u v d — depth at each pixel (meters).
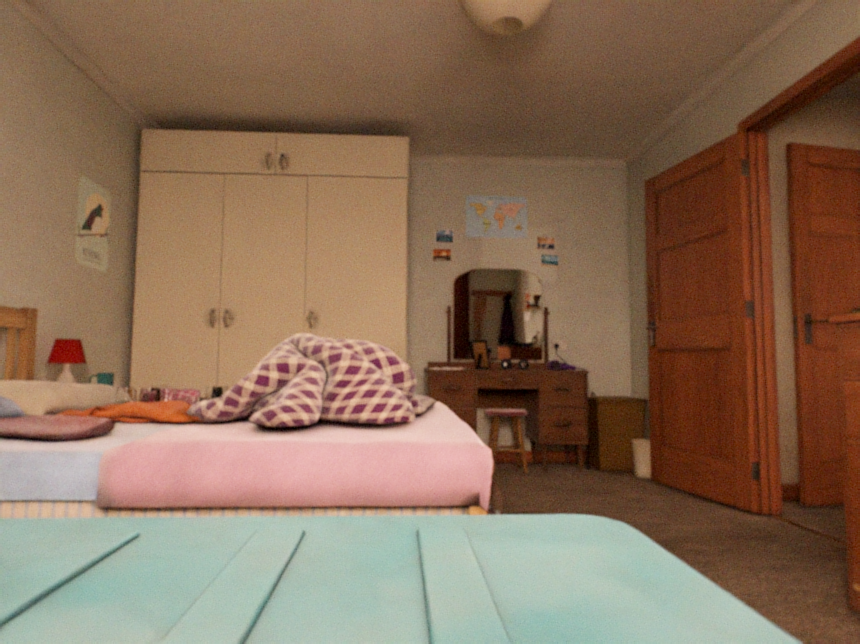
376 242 3.912
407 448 1.356
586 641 0.171
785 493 3.242
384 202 3.935
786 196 3.392
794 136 3.423
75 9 2.758
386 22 2.843
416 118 3.938
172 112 3.874
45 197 2.900
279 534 0.267
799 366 3.108
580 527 0.294
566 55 3.130
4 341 2.611
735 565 2.158
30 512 1.331
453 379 4.043
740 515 2.899
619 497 3.284
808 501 3.055
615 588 0.213
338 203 3.918
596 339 4.589
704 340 3.275
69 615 0.186
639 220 4.451
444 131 4.151
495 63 3.218
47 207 2.917
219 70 3.318
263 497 1.313
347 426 1.678
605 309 4.611
